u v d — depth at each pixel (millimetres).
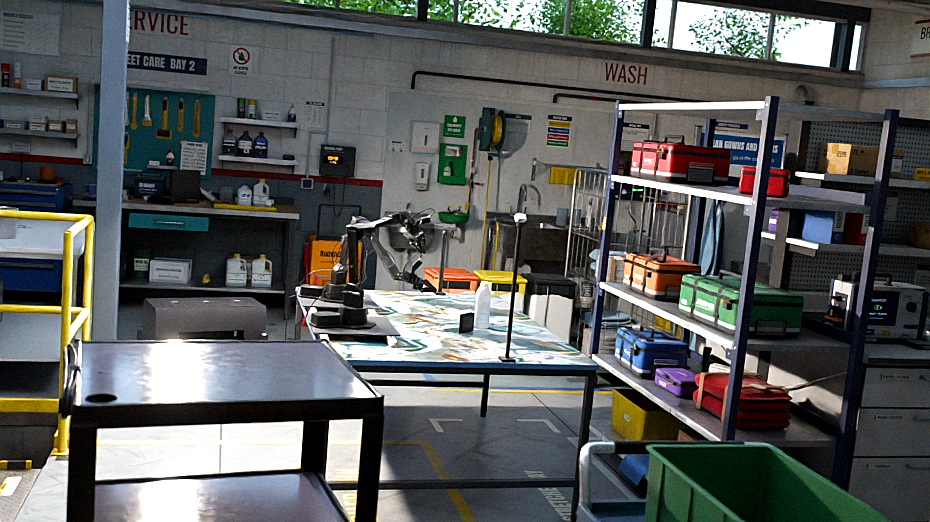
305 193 8233
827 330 4074
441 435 5145
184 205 7413
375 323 4198
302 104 8109
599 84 8755
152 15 7700
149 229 7371
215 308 5349
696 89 9007
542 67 8593
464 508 4172
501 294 6479
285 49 8004
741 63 9082
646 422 4709
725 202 6495
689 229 6561
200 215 7422
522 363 3889
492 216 8673
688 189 4170
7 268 7292
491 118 8176
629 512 1986
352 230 4103
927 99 8551
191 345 2459
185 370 2219
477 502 4255
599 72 8737
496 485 3955
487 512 4153
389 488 3835
